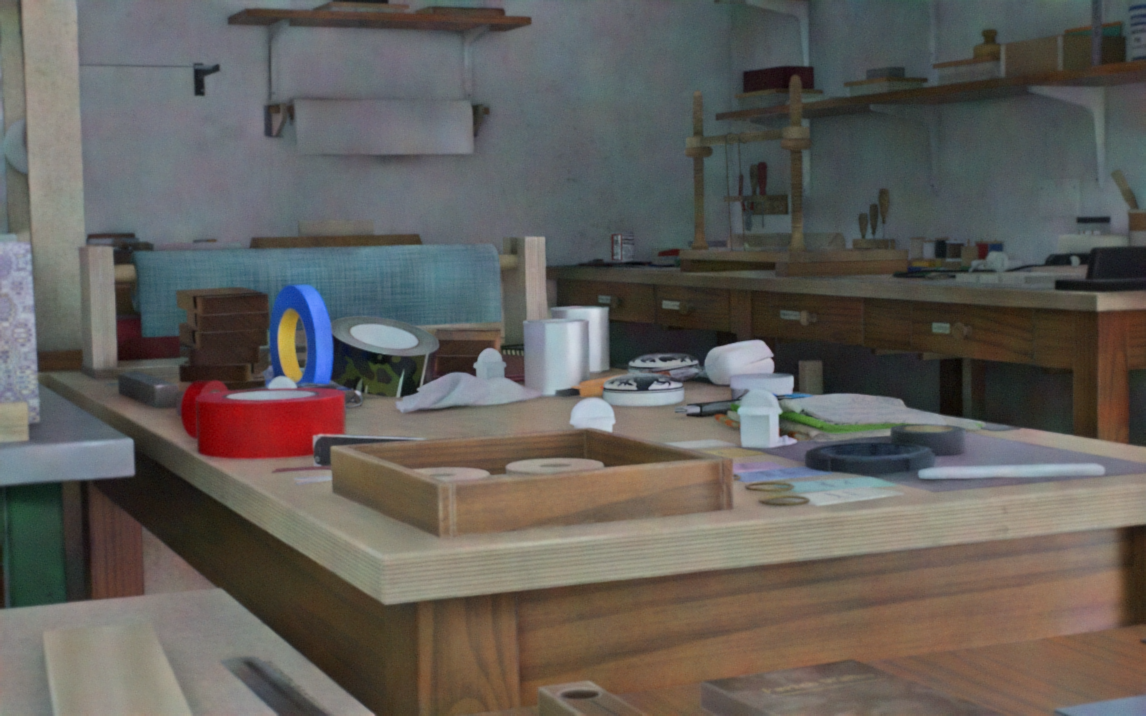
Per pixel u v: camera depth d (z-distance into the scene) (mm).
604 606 1205
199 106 5089
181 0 5052
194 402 1652
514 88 5461
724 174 5762
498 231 5468
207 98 5096
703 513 1218
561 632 1193
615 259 5403
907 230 4888
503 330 5131
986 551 1326
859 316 3873
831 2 5186
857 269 4227
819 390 4276
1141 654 1181
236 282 2422
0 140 4882
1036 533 1278
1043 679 1123
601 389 2009
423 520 1163
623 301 4965
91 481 2388
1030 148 4390
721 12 5724
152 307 2380
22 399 1457
